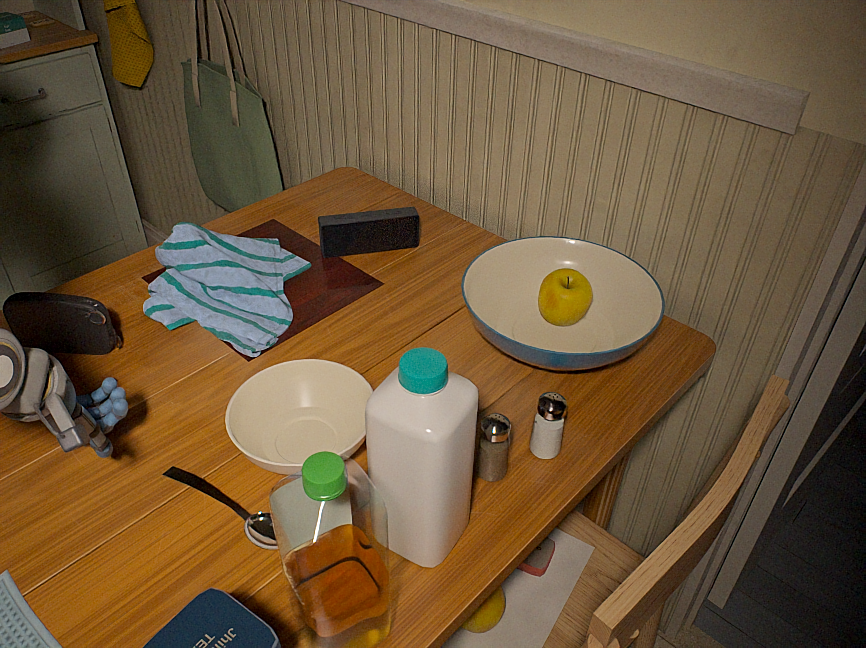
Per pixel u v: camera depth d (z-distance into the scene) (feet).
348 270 3.742
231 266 3.397
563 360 2.866
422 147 4.305
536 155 3.733
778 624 4.863
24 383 2.036
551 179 3.736
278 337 3.308
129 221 7.571
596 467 2.741
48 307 3.038
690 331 3.398
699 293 3.425
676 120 3.115
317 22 4.455
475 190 4.158
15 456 2.743
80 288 3.597
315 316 3.434
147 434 2.840
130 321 3.401
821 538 5.405
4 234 6.686
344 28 4.310
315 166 5.174
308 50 4.639
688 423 3.834
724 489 2.141
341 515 2.153
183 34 5.615
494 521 2.542
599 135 3.416
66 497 2.596
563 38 3.244
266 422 2.832
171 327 3.323
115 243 7.564
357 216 3.778
